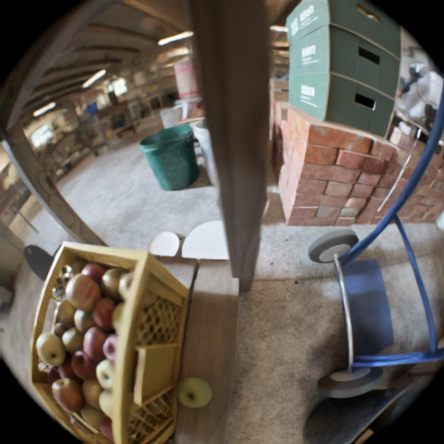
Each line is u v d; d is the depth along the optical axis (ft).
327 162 1.306
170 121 4.067
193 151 2.735
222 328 1.008
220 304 1.140
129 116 7.223
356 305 1.233
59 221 0.935
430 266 1.034
